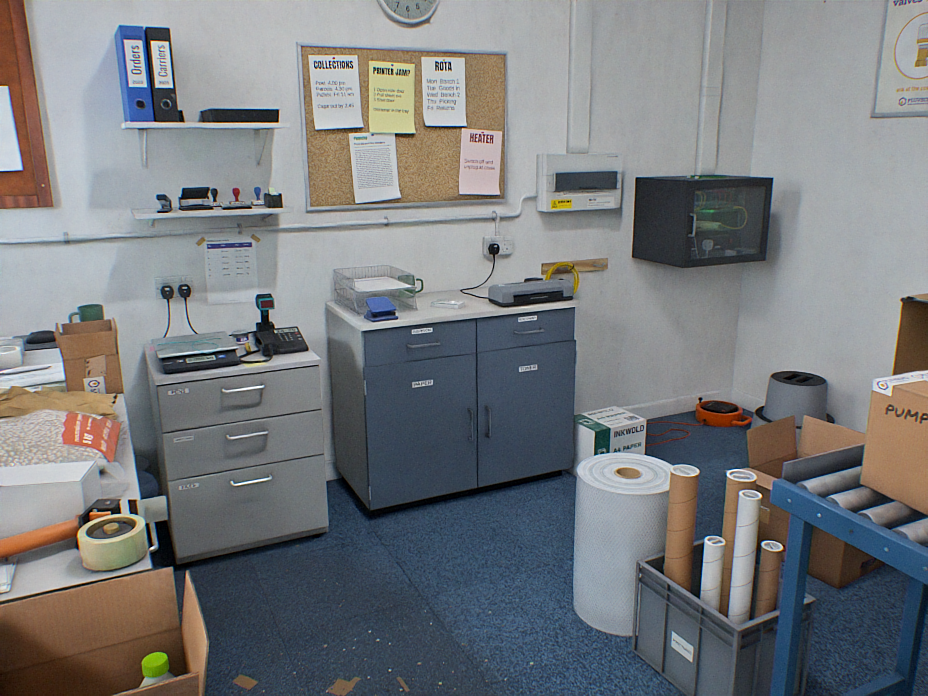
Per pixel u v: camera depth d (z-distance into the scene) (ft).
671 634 7.443
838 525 5.355
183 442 9.148
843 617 8.544
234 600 8.946
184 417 9.086
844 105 12.476
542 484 11.905
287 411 9.611
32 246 9.677
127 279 10.235
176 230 10.286
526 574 9.438
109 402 6.075
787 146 13.581
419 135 11.456
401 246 11.779
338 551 10.000
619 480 8.147
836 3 12.390
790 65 13.324
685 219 12.319
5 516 4.292
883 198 12.054
